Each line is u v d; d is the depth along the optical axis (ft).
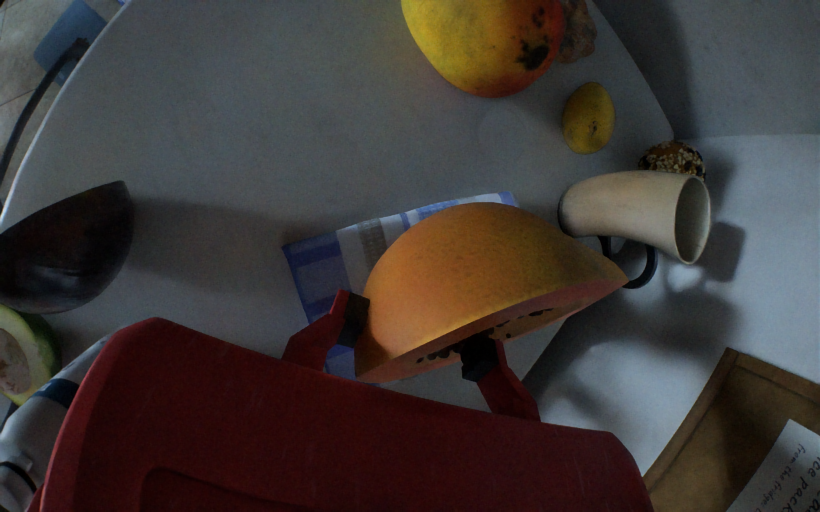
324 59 0.777
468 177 0.997
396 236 0.917
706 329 0.979
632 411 1.045
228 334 0.856
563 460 0.330
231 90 0.717
